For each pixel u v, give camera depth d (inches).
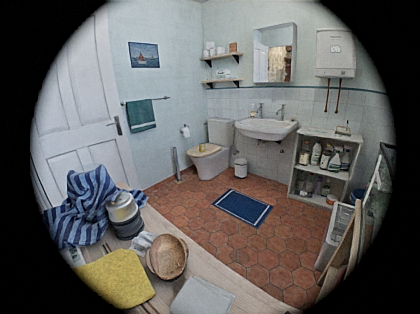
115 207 15.56
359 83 48.93
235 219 61.93
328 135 53.65
